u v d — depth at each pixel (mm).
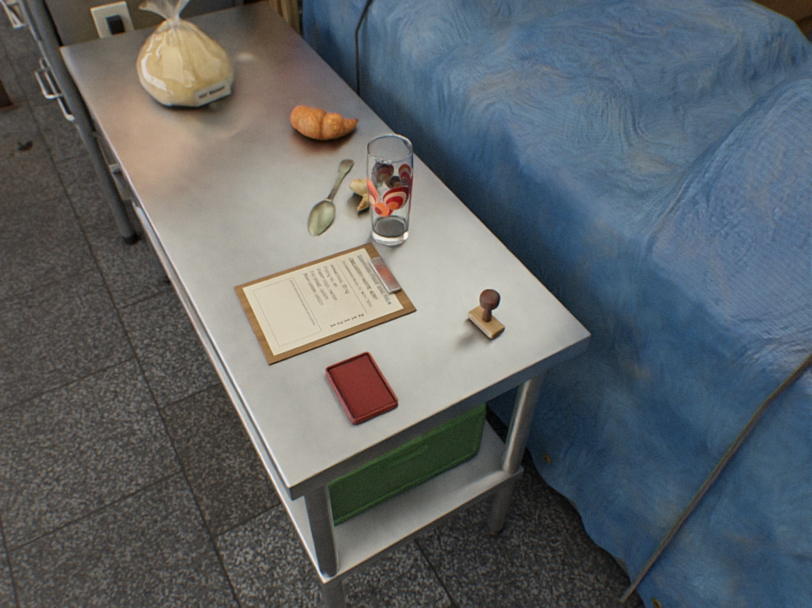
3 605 1489
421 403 958
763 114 906
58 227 2269
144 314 2028
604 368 1248
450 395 967
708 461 1081
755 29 1316
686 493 1169
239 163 1309
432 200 1245
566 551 1577
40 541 1580
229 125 1390
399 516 1311
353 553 1264
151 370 1895
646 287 1067
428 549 1576
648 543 1326
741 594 1141
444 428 1243
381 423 936
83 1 1681
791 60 1340
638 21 1335
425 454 1283
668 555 1290
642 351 1126
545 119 1208
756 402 955
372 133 1379
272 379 982
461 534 1600
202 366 1906
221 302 1077
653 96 1219
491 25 1434
